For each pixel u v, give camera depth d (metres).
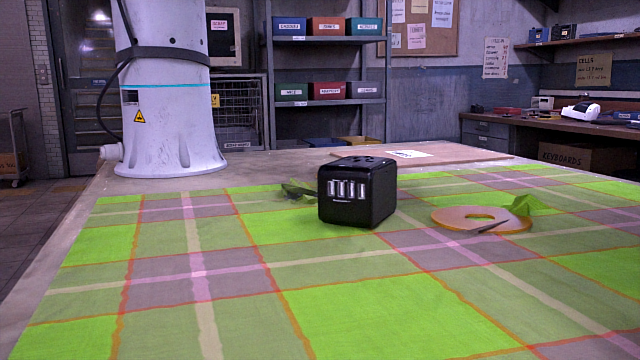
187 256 0.385
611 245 0.393
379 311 0.290
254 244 0.410
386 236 0.423
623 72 3.348
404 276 0.339
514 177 0.649
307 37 3.053
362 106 3.681
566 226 0.442
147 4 0.664
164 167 0.696
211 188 0.625
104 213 0.514
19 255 3.205
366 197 0.430
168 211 0.517
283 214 0.497
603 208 0.497
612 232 0.424
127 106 0.706
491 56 3.919
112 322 0.284
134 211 0.519
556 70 3.902
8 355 0.256
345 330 0.269
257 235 0.433
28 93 5.483
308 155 0.869
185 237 0.431
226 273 0.350
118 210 0.525
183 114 0.703
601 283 0.324
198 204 0.543
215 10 2.915
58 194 4.876
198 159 0.718
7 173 5.189
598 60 3.523
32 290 0.333
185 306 0.301
